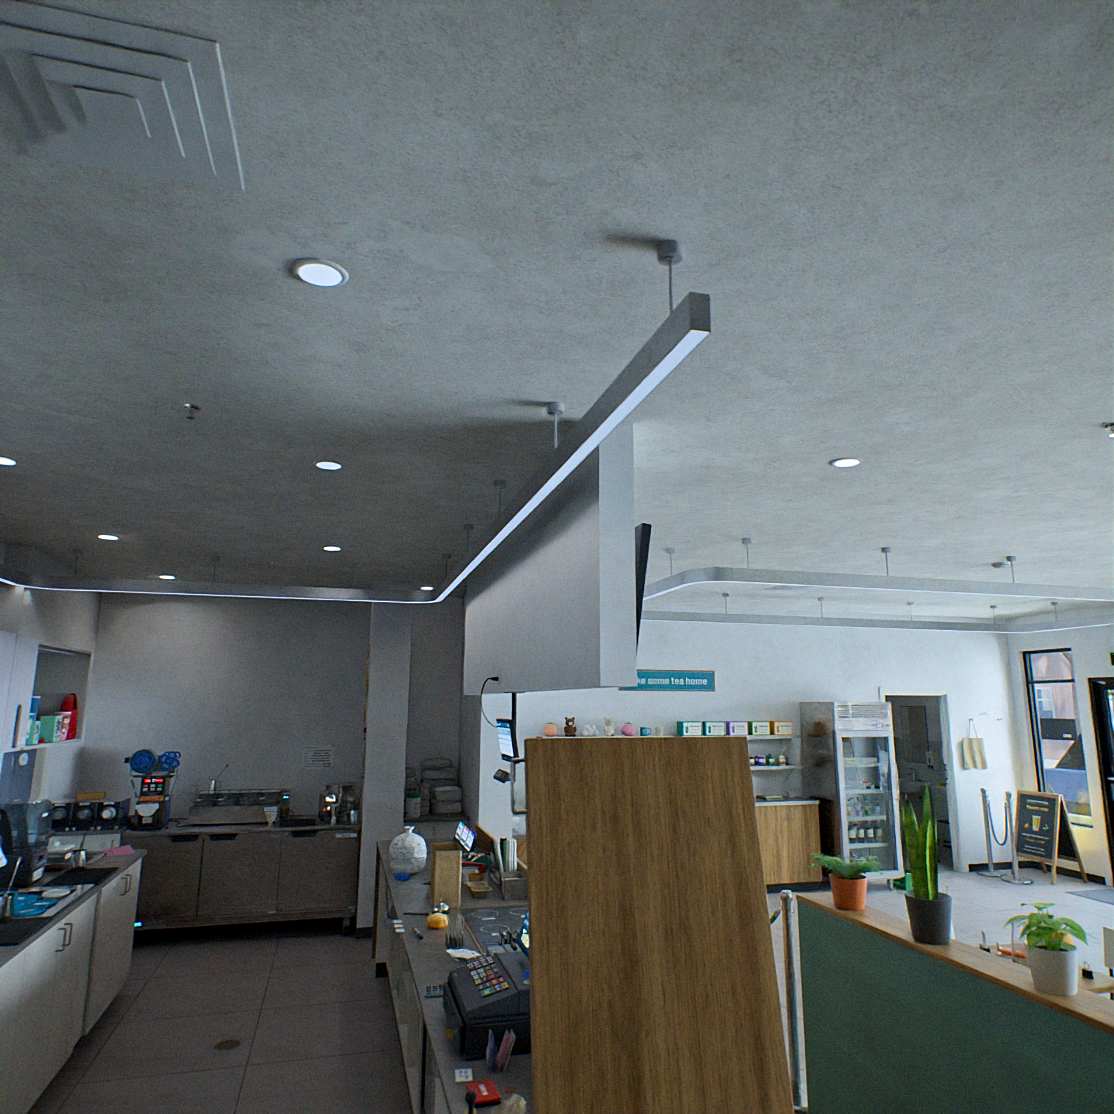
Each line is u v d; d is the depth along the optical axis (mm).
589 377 2632
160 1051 4316
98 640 7130
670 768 1973
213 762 7194
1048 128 1488
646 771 1953
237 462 3581
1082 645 8844
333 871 6503
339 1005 4983
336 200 1711
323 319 2242
